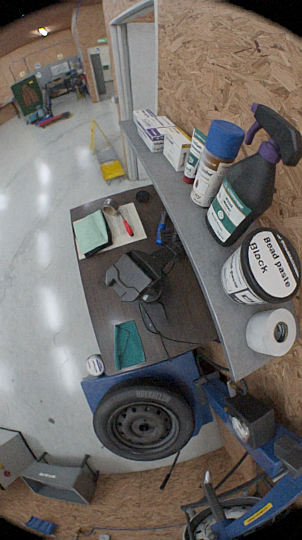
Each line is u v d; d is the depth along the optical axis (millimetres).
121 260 377
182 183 396
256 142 243
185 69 253
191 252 340
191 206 374
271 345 221
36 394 1373
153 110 1158
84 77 2599
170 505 444
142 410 687
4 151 2902
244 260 216
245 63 106
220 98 245
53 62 2496
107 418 656
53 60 2386
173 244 515
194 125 410
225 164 236
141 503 514
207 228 355
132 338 740
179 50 194
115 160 2136
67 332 1590
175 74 304
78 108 3295
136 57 576
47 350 1533
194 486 643
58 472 734
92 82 2620
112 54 540
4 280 1780
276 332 259
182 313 768
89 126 2760
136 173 2025
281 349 217
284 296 198
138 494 655
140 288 362
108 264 849
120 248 872
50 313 1650
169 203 377
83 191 2112
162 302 777
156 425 659
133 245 874
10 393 1349
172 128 344
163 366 946
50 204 2082
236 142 188
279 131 104
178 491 624
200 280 328
